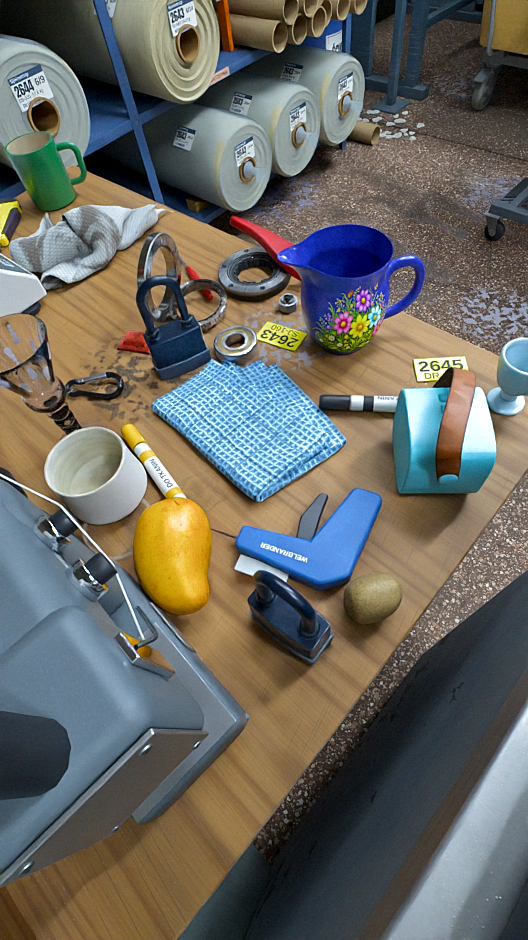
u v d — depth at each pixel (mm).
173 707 209
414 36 2308
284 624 348
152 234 541
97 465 493
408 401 409
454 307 1665
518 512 1243
